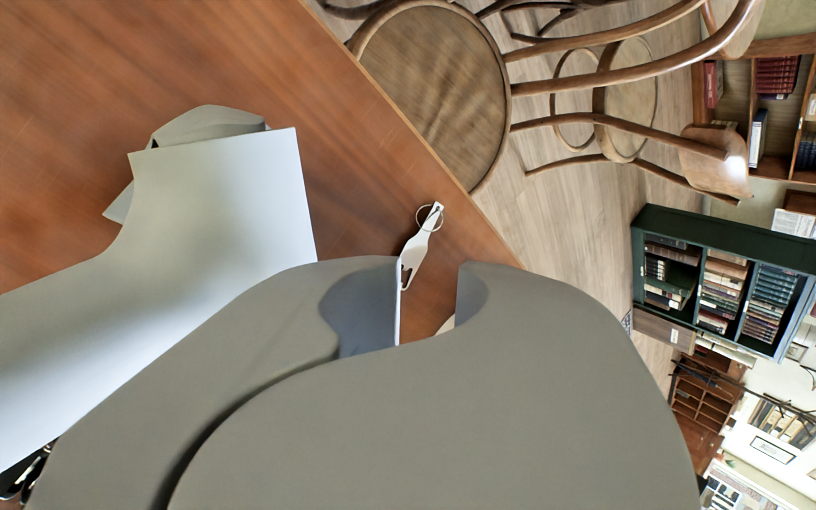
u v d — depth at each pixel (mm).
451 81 631
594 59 1124
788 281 1457
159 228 106
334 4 898
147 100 194
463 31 614
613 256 2163
